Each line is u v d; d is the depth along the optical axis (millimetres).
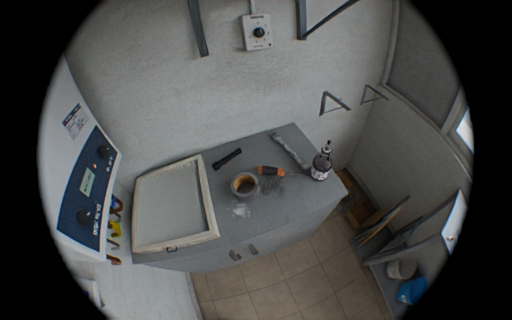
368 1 386
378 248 942
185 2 304
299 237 905
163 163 727
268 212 527
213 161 705
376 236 1002
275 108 736
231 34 440
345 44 571
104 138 369
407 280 560
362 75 742
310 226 748
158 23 321
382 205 1098
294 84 671
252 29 413
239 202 563
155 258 429
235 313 794
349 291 778
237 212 538
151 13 284
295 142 725
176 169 663
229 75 552
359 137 1228
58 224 112
